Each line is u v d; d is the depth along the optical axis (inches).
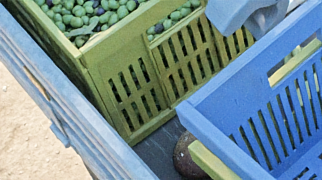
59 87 48.62
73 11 57.20
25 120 94.23
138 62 54.06
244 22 53.07
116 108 55.67
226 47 60.39
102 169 57.18
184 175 56.04
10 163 91.17
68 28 57.29
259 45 43.54
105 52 50.99
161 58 55.24
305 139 50.62
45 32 54.21
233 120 44.95
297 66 46.94
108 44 50.70
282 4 49.84
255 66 43.71
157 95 57.52
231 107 44.24
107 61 52.16
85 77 51.33
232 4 49.21
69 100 47.94
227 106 43.98
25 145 92.16
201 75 59.96
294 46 44.97
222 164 44.24
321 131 51.34
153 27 54.85
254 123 46.33
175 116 60.16
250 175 39.28
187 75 58.16
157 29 54.24
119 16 55.72
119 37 50.90
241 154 39.99
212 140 40.82
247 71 43.50
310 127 50.27
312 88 48.20
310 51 47.26
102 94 53.33
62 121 60.28
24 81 63.44
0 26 53.09
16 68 64.19
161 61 55.43
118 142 45.51
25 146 92.08
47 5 58.38
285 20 44.13
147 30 54.92
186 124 42.79
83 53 49.87
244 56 43.34
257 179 39.02
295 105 47.99
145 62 54.49
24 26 64.63
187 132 57.37
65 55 53.15
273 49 43.93
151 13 51.29
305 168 50.99
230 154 40.12
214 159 44.53
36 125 93.47
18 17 63.33
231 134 46.20
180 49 55.86
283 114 58.30
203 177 55.63
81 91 57.87
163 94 57.74
